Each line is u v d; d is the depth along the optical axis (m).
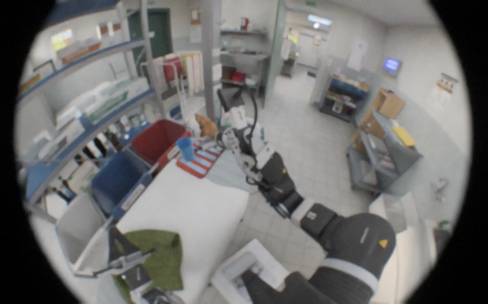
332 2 1.544
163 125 0.951
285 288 0.122
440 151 0.441
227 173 0.561
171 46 2.889
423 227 0.251
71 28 0.636
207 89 0.735
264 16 2.296
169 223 0.378
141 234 0.307
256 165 0.255
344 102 2.513
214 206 0.450
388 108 1.268
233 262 0.570
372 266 0.073
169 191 0.468
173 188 0.481
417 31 0.571
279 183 0.287
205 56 0.608
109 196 0.577
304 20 4.408
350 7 1.425
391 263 0.339
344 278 0.079
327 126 2.455
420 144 0.742
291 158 1.789
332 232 0.163
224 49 2.961
